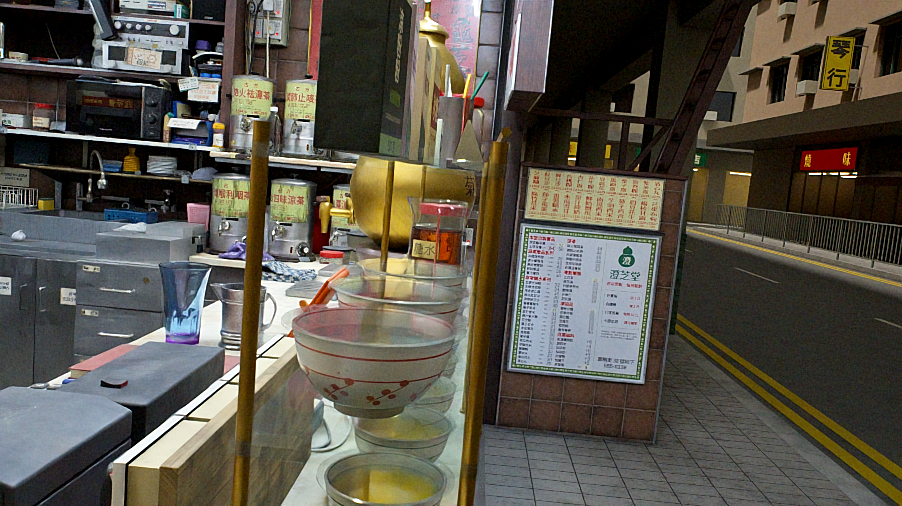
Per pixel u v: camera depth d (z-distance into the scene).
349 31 0.398
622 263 3.346
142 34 3.170
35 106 3.347
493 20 3.335
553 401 3.439
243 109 3.081
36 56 3.559
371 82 0.400
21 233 3.023
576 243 3.345
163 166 3.194
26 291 2.951
